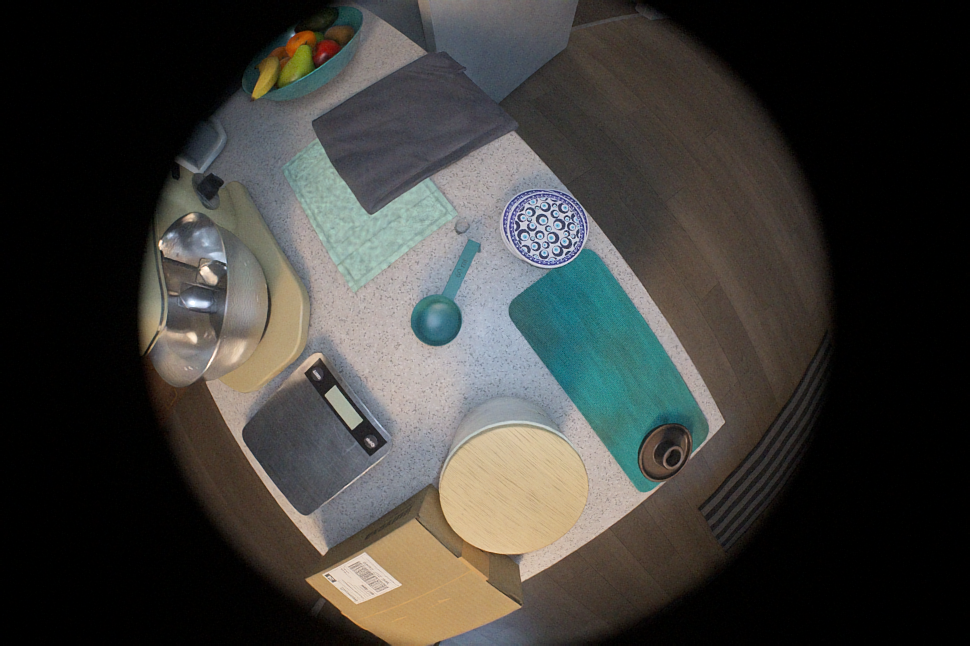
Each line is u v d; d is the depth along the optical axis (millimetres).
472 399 448
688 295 1379
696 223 1405
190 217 294
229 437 1319
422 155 456
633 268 1386
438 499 414
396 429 445
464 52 914
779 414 1324
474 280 460
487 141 469
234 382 418
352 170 447
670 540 1289
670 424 428
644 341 451
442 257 462
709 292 1380
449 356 452
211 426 1321
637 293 460
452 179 471
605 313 454
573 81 1459
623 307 454
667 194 1414
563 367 448
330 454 419
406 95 472
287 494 412
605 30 1502
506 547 276
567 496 280
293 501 412
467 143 470
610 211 1404
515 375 451
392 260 457
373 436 419
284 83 397
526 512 279
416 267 461
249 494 1296
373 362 451
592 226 466
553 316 453
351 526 432
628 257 1389
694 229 1402
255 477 1305
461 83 482
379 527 382
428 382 450
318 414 423
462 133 459
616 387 446
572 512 279
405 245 459
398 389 449
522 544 276
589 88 1457
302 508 411
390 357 452
